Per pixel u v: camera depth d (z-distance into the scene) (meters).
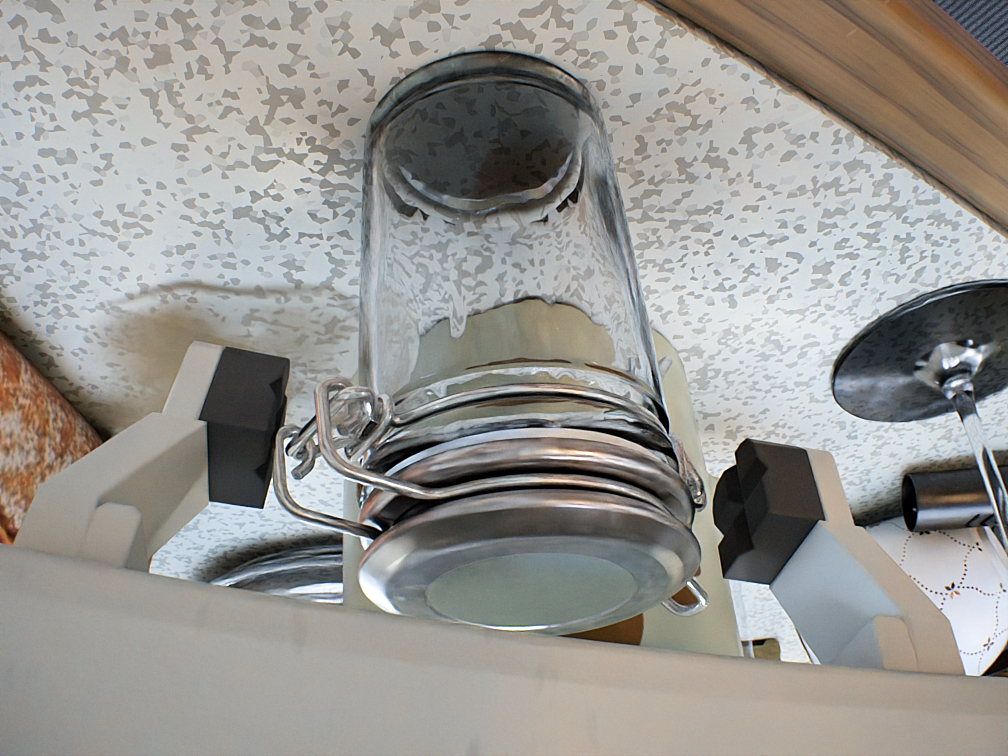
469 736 0.086
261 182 0.182
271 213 0.190
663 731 0.091
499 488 0.114
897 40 0.161
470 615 0.135
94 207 0.182
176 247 0.195
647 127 0.178
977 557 0.311
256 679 0.085
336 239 0.199
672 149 0.184
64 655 0.081
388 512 0.123
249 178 0.181
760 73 0.168
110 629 0.084
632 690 0.093
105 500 0.106
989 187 0.197
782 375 0.261
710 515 0.217
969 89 0.172
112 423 0.253
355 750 0.082
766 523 0.132
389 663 0.089
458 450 0.115
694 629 0.187
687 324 0.236
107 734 0.077
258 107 0.165
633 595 0.130
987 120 0.179
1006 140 0.184
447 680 0.090
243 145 0.173
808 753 0.092
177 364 0.231
